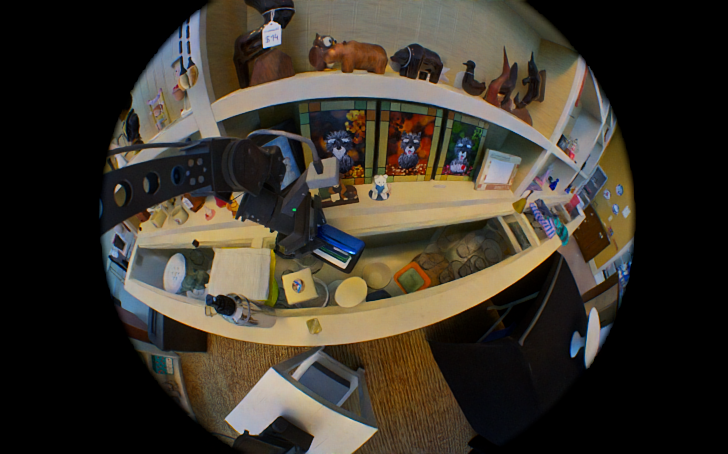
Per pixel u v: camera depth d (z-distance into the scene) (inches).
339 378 19.31
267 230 14.48
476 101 8.02
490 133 18.57
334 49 6.20
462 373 17.79
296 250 10.83
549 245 15.59
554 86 6.47
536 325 9.51
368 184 17.66
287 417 5.50
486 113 8.75
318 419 6.04
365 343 31.52
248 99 5.96
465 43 8.43
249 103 6.17
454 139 15.75
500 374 9.84
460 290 12.18
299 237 9.64
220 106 5.48
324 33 7.73
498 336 25.28
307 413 6.32
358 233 15.69
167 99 4.98
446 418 15.91
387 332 10.07
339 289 11.27
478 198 18.13
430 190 17.97
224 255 11.69
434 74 8.09
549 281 13.46
